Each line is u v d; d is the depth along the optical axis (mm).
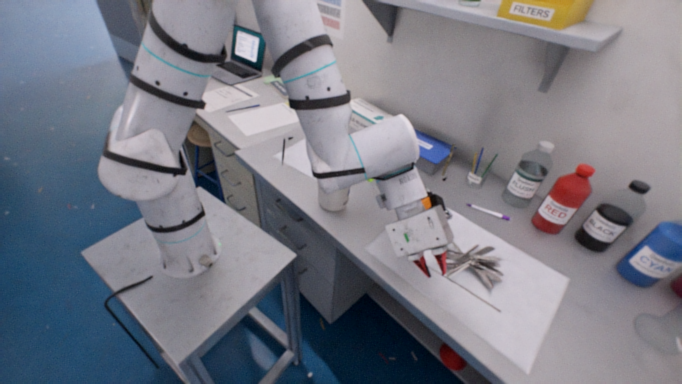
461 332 678
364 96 1473
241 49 1902
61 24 4987
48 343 1347
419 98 1258
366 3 1058
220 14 439
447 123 1214
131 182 528
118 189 527
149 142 501
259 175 1075
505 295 754
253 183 1374
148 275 794
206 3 420
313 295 1330
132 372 1281
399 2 915
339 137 566
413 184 669
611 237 832
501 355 646
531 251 868
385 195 690
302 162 1127
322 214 931
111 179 512
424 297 738
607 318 724
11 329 1382
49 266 1634
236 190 1590
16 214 1893
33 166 2249
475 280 782
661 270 746
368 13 1264
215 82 1753
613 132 854
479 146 1157
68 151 2411
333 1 1367
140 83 462
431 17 1085
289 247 1297
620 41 769
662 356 664
